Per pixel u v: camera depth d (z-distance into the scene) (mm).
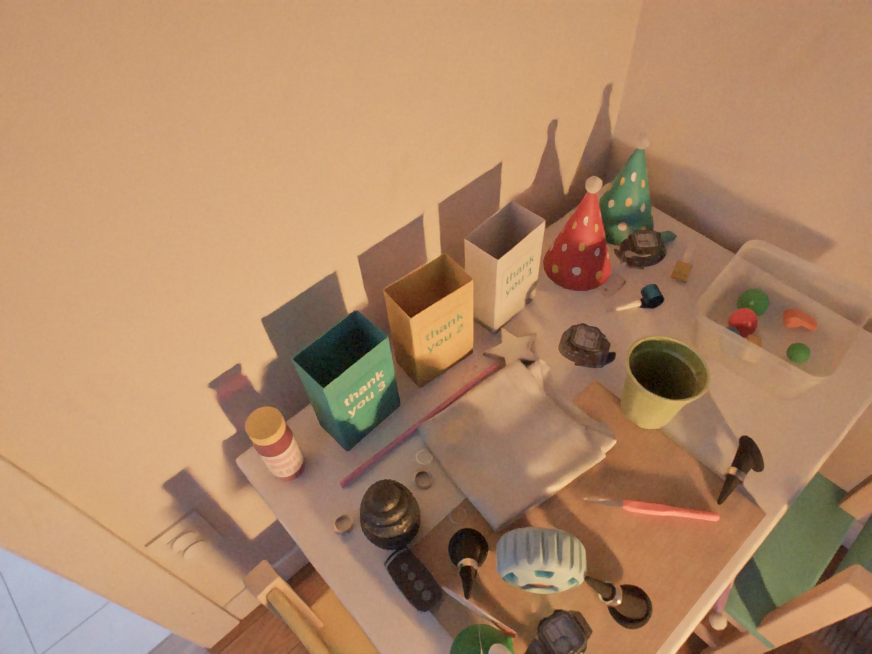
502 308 801
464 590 590
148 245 525
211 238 566
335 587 648
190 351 632
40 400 542
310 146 582
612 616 609
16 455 559
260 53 492
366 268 754
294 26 498
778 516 674
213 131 504
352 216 681
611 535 663
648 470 705
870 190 742
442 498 700
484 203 852
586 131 930
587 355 754
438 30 607
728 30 762
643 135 820
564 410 755
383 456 734
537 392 769
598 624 612
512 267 752
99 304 526
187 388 661
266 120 532
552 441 720
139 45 426
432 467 723
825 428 732
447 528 675
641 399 693
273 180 576
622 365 797
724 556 646
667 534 661
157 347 599
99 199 471
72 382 554
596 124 938
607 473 705
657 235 861
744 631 848
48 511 612
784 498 684
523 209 767
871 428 941
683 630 610
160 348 602
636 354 724
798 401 755
